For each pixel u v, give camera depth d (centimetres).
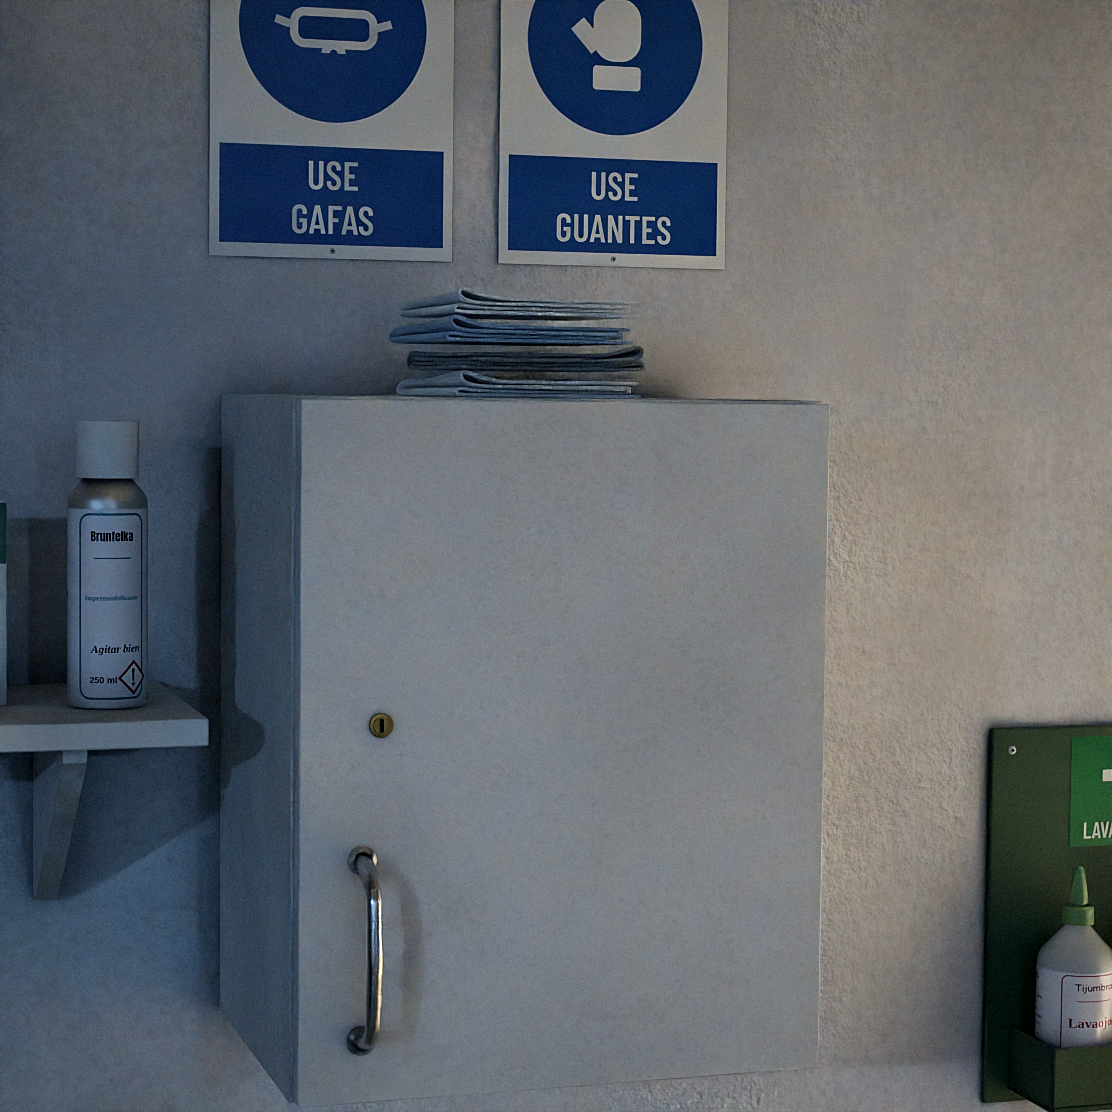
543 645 178.8
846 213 216.6
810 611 185.0
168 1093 203.2
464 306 183.0
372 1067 176.9
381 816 176.0
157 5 197.5
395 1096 177.5
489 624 177.5
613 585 180.2
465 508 176.4
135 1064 202.2
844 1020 221.3
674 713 182.2
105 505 181.0
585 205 209.0
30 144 195.2
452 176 205.4
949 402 220.7
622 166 209.8
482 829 178.3
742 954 185.0
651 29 209.9
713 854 183.8
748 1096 218.9
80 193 196.6
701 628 182.4
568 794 180.1
